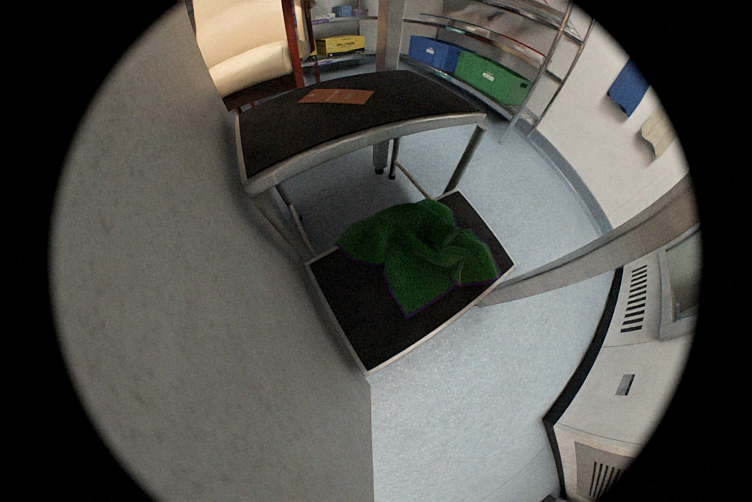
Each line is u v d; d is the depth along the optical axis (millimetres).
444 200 400
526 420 381
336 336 354
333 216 603
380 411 418
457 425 399
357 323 311
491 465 325
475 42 630
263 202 180
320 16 497
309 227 588
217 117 170
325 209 611
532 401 405
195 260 75
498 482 281
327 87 239
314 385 138
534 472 264
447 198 402
